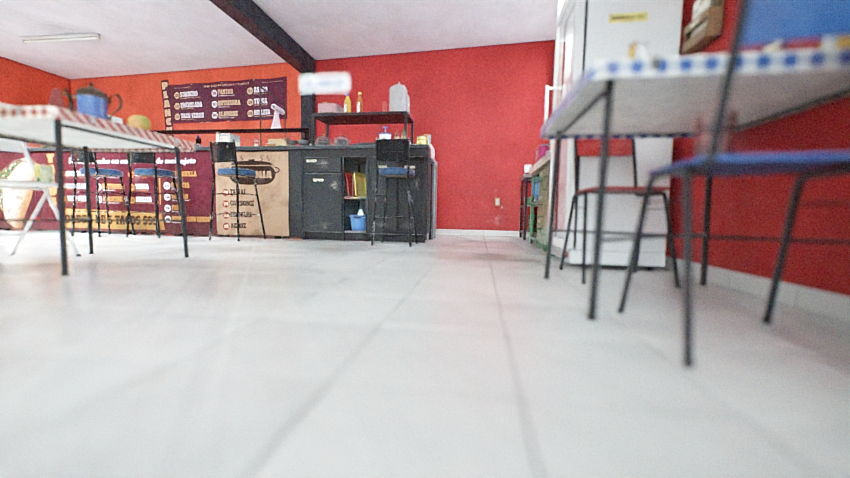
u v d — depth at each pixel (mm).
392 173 3308
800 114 1277
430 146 3962
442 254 2752
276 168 3960
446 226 5397
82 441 482
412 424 530
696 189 1865
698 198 1846
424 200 3752
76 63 6033
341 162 3916
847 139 1113
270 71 5870
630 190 1681
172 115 6334
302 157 3918
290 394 611
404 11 4273
